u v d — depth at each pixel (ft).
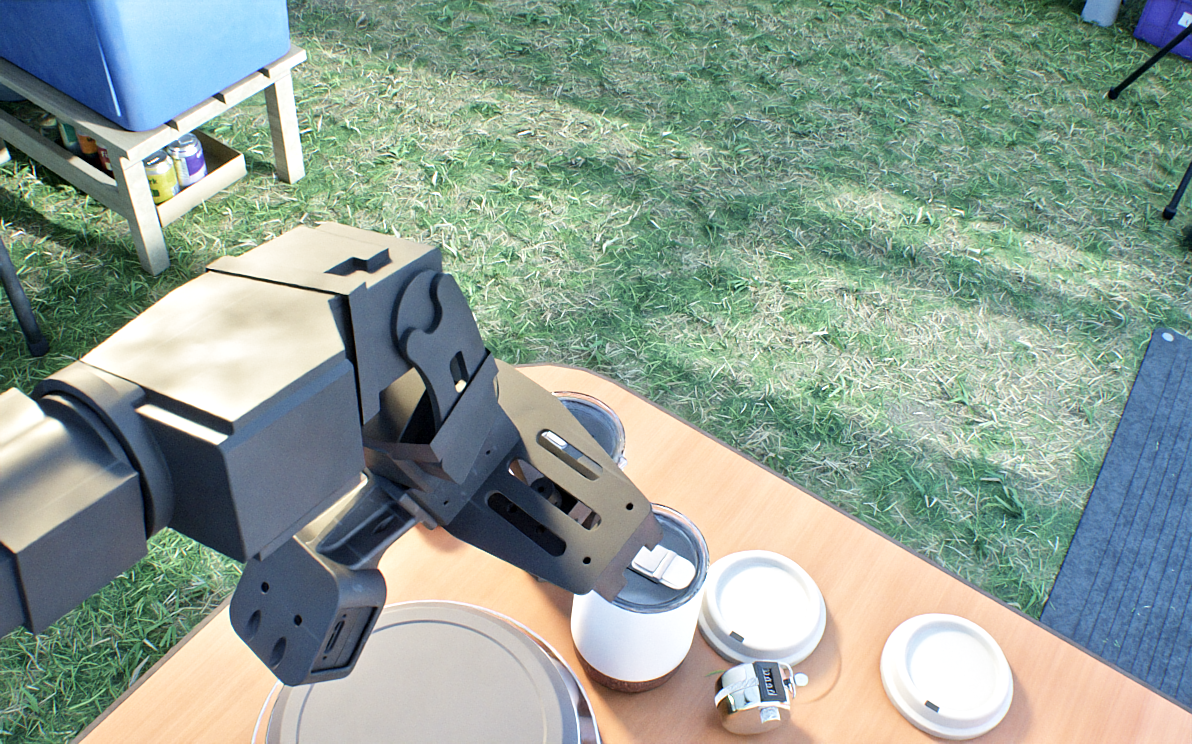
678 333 6.210
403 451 1.102
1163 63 8.898
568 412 1.333
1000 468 5.664
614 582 1.262
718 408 5.838
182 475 0.787
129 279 6.256
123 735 1.928
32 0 5.372
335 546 1.220
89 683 4.517
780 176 7.310
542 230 6.761
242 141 7.243
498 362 1.398
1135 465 5.715
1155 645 4.943
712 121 7.713
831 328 6.318
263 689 2.016
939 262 6.800
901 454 5.692
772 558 2.232
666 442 2.495
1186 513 5.499
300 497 0.832
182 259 6.399
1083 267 6.875
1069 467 5.696
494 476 1.320
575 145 7.404
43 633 4.661
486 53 8.172
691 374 5.997
